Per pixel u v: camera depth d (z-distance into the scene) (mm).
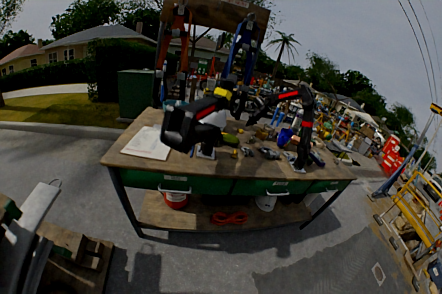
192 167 578
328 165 884
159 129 772
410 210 1741
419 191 3856
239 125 1090
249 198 1173
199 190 644
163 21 673
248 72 916
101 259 620
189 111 338
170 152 628
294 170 702
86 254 578
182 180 592
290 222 1117
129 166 503
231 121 1126
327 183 786
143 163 529
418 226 1135
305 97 593
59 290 331
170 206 1002
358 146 5231
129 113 2140
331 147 2091
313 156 882
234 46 755
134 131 708
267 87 6059
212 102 448
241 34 777
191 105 387
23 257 168
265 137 951
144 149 596
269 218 1126
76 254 498
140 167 512
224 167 622
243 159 706
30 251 258
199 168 582
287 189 736
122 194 628
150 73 1816
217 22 717
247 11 677
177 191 577
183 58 779
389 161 4018
